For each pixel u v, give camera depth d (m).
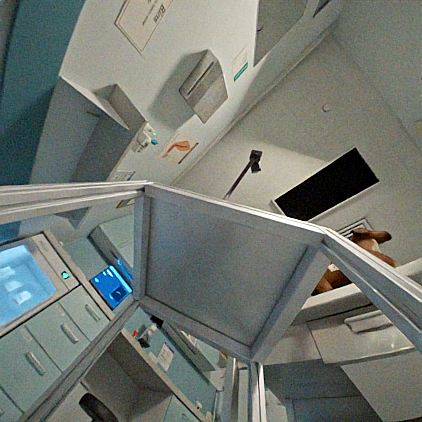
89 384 1.014
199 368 1.740
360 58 1.250
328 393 0.489
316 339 0.385
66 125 0.559
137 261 0.443
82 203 0.219
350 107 1.417
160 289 0.499
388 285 0.132
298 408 0.521
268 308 0.372
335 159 1.545
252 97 1.517
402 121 1.292
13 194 0.142
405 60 0.983
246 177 1.957
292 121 1.622
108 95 0.573
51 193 0.176
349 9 1.057
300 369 0.501
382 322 0.320
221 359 1.931
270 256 0.333
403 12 0.809
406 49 0.934
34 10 0.279
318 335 0.390
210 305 0.439
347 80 1.368
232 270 0.378
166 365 1.513
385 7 0.869
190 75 0.748
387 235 0.696
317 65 1.416
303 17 0.909
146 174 1.419
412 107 1.147
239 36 0.737
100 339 0.372
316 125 1.556
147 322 1.652
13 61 0.322
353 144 1.488
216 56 0.759
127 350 1.064
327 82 1.427
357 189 1.547
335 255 0.215
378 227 1.593
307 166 1.688
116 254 1.665
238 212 0.294
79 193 0.210
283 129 1.672
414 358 0.274
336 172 1.575
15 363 0.604
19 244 0.878
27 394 0.572
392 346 0.276
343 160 1.525
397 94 1.185
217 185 2.122
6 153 0.475
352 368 0.330
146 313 1.707
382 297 0.134
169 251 0.436
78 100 0.515
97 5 0.348
